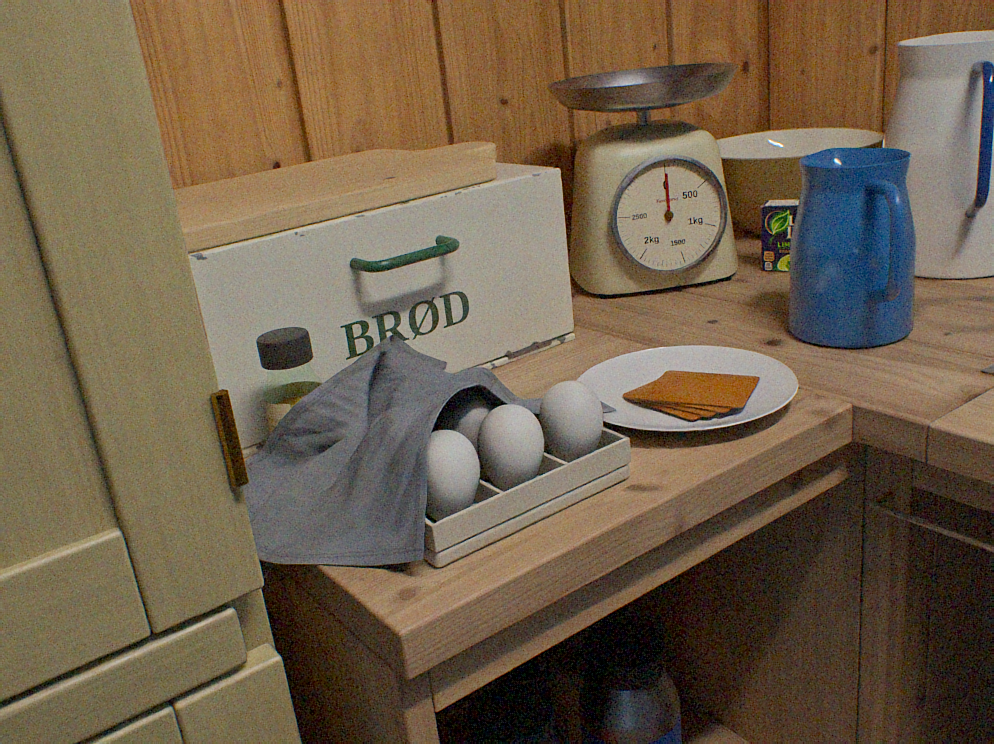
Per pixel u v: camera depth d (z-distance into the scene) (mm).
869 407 706
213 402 478
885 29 1210
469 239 817
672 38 1248
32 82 401
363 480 606
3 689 454
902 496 745
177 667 503
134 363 453
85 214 425
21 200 415
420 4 1027
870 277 787
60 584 458
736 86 1335
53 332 435
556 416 625
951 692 866
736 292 997
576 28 1152
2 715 456
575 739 968
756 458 659
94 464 460
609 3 1172
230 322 709
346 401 674
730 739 994
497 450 598
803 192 813
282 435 683
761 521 701
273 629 709
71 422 449
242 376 725
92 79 414
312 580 600
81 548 460
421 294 802
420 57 1040
